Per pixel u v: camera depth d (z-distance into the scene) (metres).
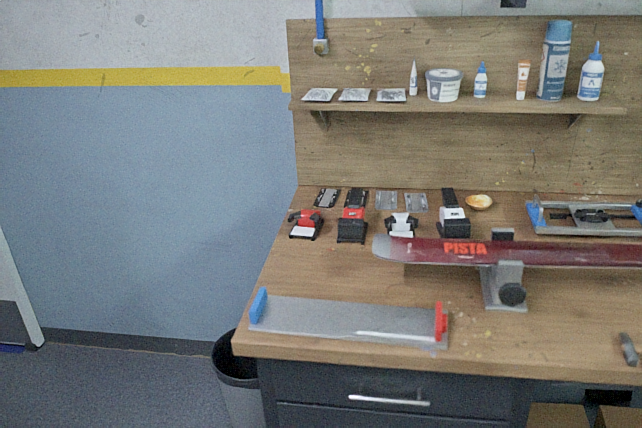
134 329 2.382
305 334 1.167
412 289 1.292
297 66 1.599
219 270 2.144
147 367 2.360
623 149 1.564
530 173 1.645
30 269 2.307
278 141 1.834
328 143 1.703
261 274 1.373
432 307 1.231
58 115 1.919
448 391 1.179
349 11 1.518
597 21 1.412
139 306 2.309
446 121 1.609
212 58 1.729
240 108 1.798
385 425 1.262
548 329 1.150
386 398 1.163
